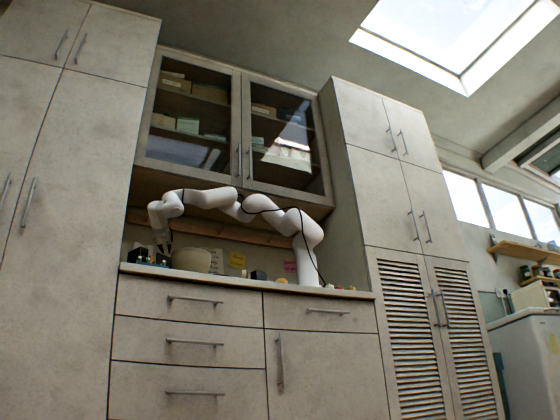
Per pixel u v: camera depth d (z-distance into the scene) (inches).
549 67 120.34
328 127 98.20
